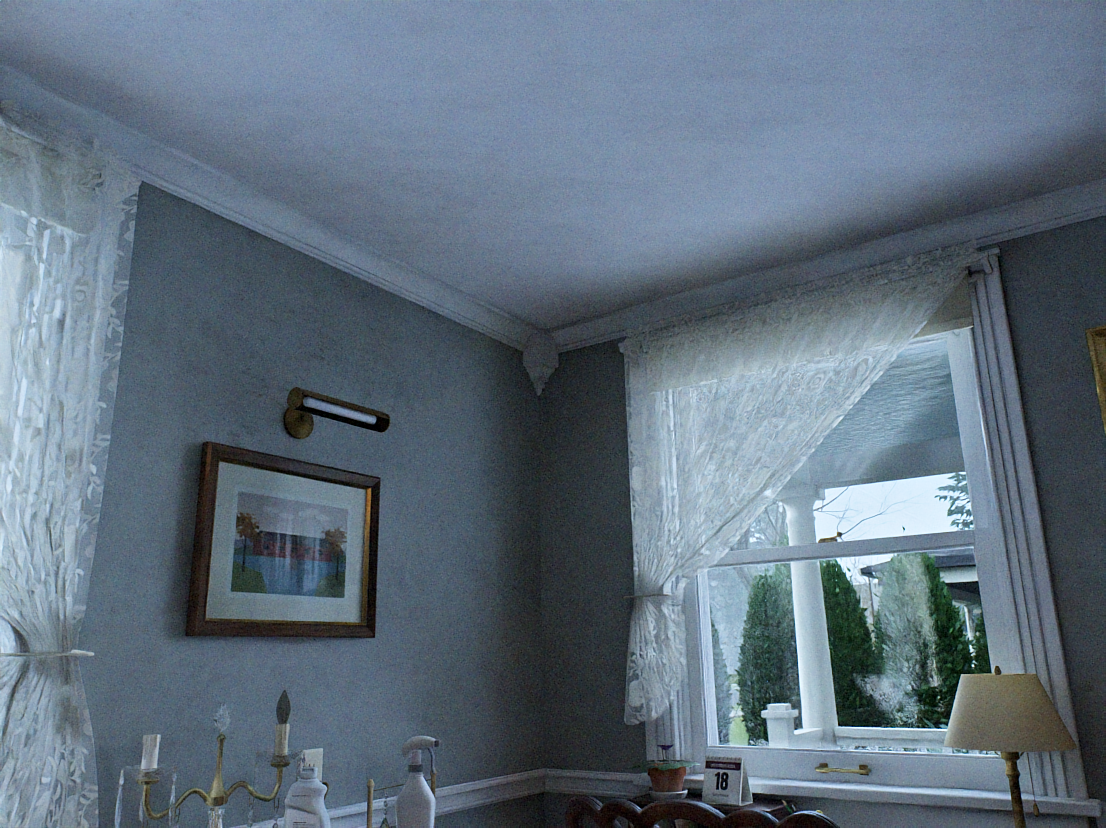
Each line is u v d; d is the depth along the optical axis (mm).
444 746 2317
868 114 1791
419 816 1876
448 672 2377
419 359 2494
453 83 1668
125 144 1808
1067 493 2018
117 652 1647
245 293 2030
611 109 1757
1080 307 2083
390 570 2262
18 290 1688
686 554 2398
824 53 1607
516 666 2623
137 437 1751
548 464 2879
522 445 2839
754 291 2563
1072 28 1556
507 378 2833
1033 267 2161
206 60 1590
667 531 2577
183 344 1873
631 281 2558
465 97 1710
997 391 2130
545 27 1526
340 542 2123
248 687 1864
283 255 2143
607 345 2844
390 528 2288
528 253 2369
